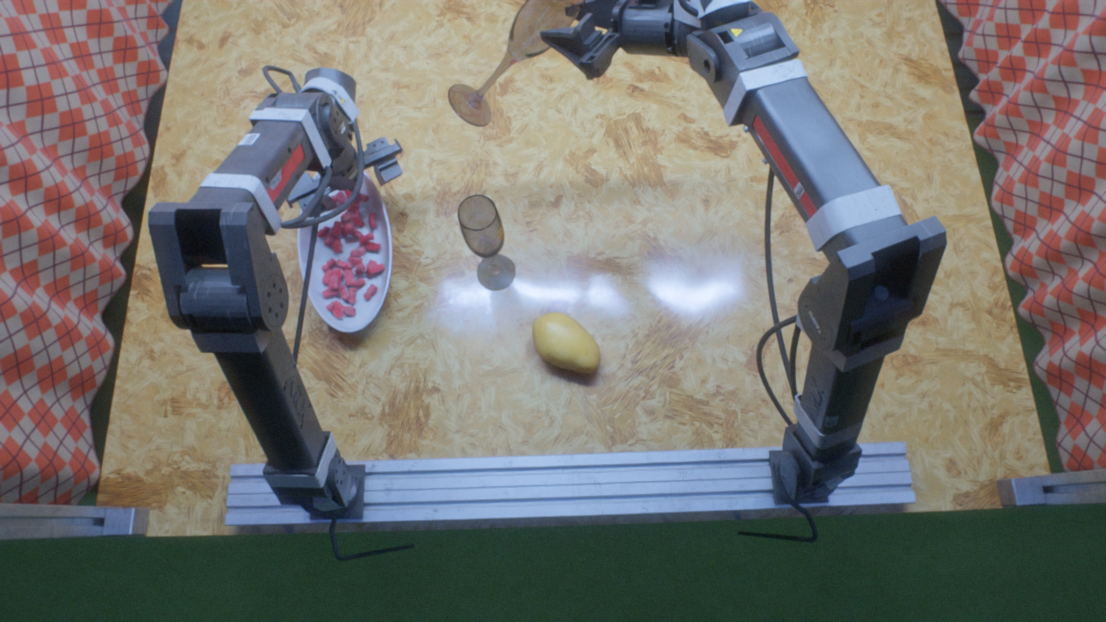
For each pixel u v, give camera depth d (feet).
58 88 2.859
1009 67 3.186
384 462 2.859
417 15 3.715
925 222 1.598
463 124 3.499
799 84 1.805
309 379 3.110
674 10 2.069
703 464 2.853
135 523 2.840
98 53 3.186
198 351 3.161
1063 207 2.891
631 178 3.385
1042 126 3.039
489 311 3.191
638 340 3.134
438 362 3.122
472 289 3.225
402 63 3.621
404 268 3.265
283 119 2.198
